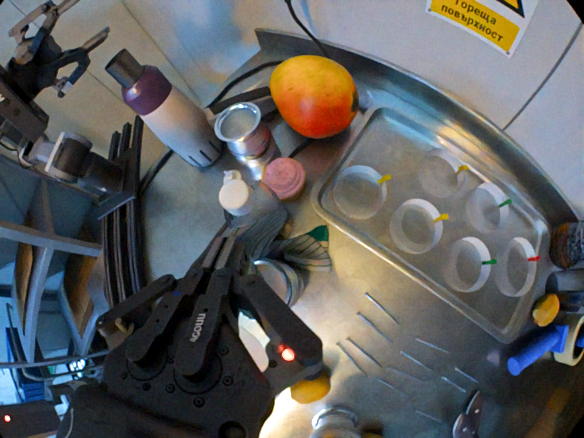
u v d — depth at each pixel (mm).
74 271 802
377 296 263
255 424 53
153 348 71
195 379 62
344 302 271
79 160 274
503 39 108
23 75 78
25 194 527
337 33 294
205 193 355
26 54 70
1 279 459
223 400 58
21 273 448
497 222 237
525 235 216
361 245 284
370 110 301
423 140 293
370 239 278
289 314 90
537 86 113
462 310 209
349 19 251
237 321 114
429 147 288
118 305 98
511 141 204
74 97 551
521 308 188
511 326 189
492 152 252
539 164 188
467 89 219
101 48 514
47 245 418
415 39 213
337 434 168
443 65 218
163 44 683
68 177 259
